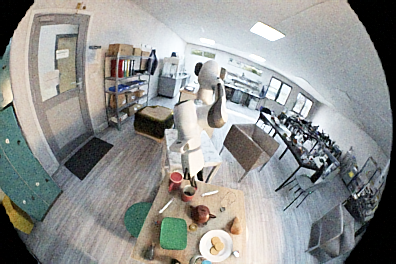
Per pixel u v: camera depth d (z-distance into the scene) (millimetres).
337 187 1657
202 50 5665
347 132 2407
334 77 1151
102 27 1045
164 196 625
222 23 1933
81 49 929
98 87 1590
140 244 355
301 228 906
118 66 1596
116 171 1378
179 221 469
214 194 706
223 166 1966
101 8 777
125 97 2072
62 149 1078
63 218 532
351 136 2085
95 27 928
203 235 464
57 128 958
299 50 1412
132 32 1751
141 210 727
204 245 405
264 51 2791
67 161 1132
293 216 1141
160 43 3060
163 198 612
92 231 631
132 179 1363
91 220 724
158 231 440
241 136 1636
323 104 4505
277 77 5372
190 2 1264
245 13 1182
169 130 1197
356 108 1019
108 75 1720
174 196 641
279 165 2287
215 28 2395
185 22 2382
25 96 336
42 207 358
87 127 1587
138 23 1744
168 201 604
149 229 437
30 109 451
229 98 6614
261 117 3403
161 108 2307
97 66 1379
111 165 1426
